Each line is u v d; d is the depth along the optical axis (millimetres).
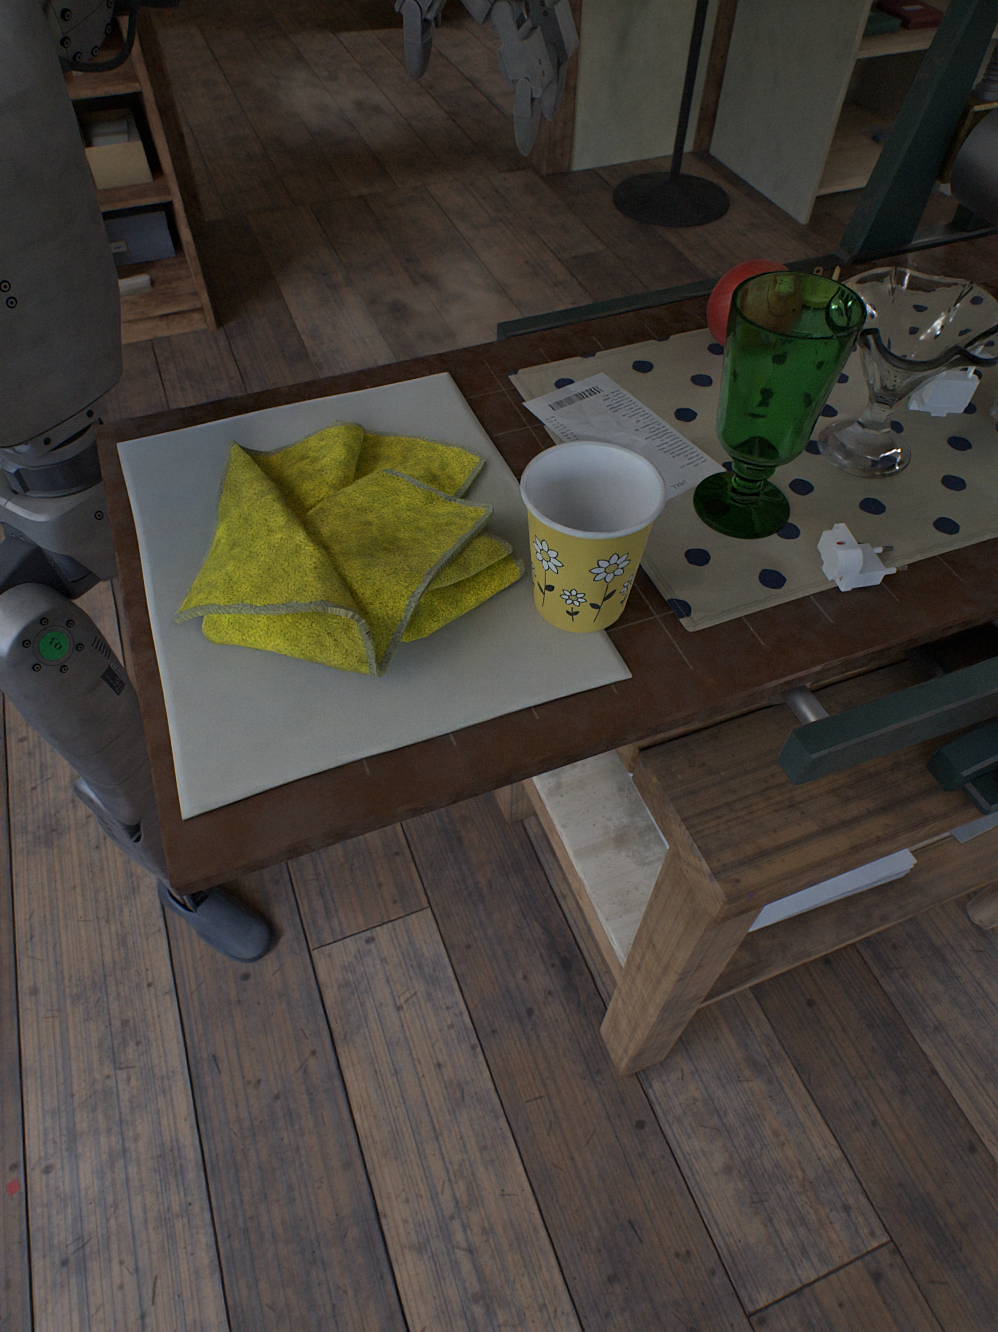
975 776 630
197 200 2551
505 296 2414
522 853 1363
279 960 1256
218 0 4074
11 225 567
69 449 719
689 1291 1016
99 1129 1119
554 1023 1203
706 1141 1113
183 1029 1202
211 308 2251
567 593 490
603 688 499
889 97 2922
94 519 753
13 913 1302
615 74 2738
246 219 2695
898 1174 1091
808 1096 1147
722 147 2943
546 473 492
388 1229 1053
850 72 2368
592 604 496
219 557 520
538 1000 1222
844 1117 1131
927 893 1081
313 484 568
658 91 2829
